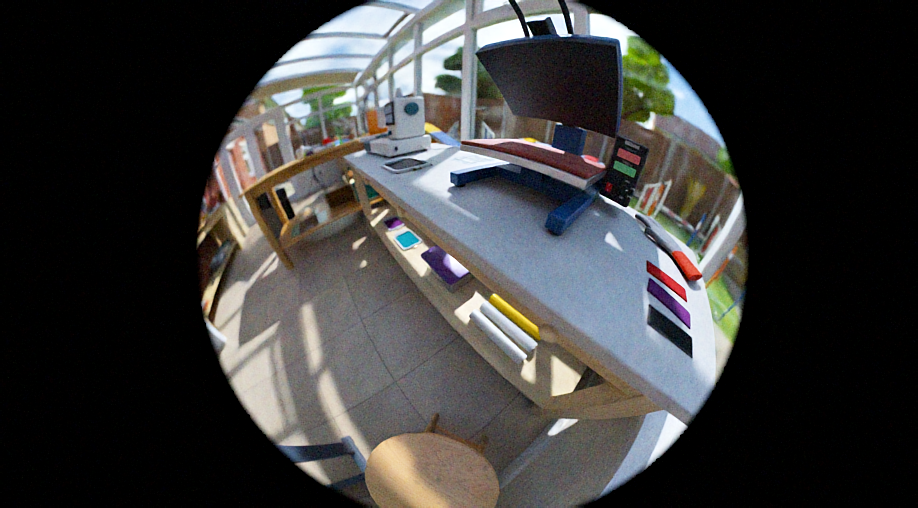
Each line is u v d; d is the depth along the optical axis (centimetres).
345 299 102.6
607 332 15.2
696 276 18.3
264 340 62.3
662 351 11.8
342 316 92.9
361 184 123.0
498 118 537.2
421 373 74.9
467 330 73.1
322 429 39.2
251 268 108.4
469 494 14.2
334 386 60.0
